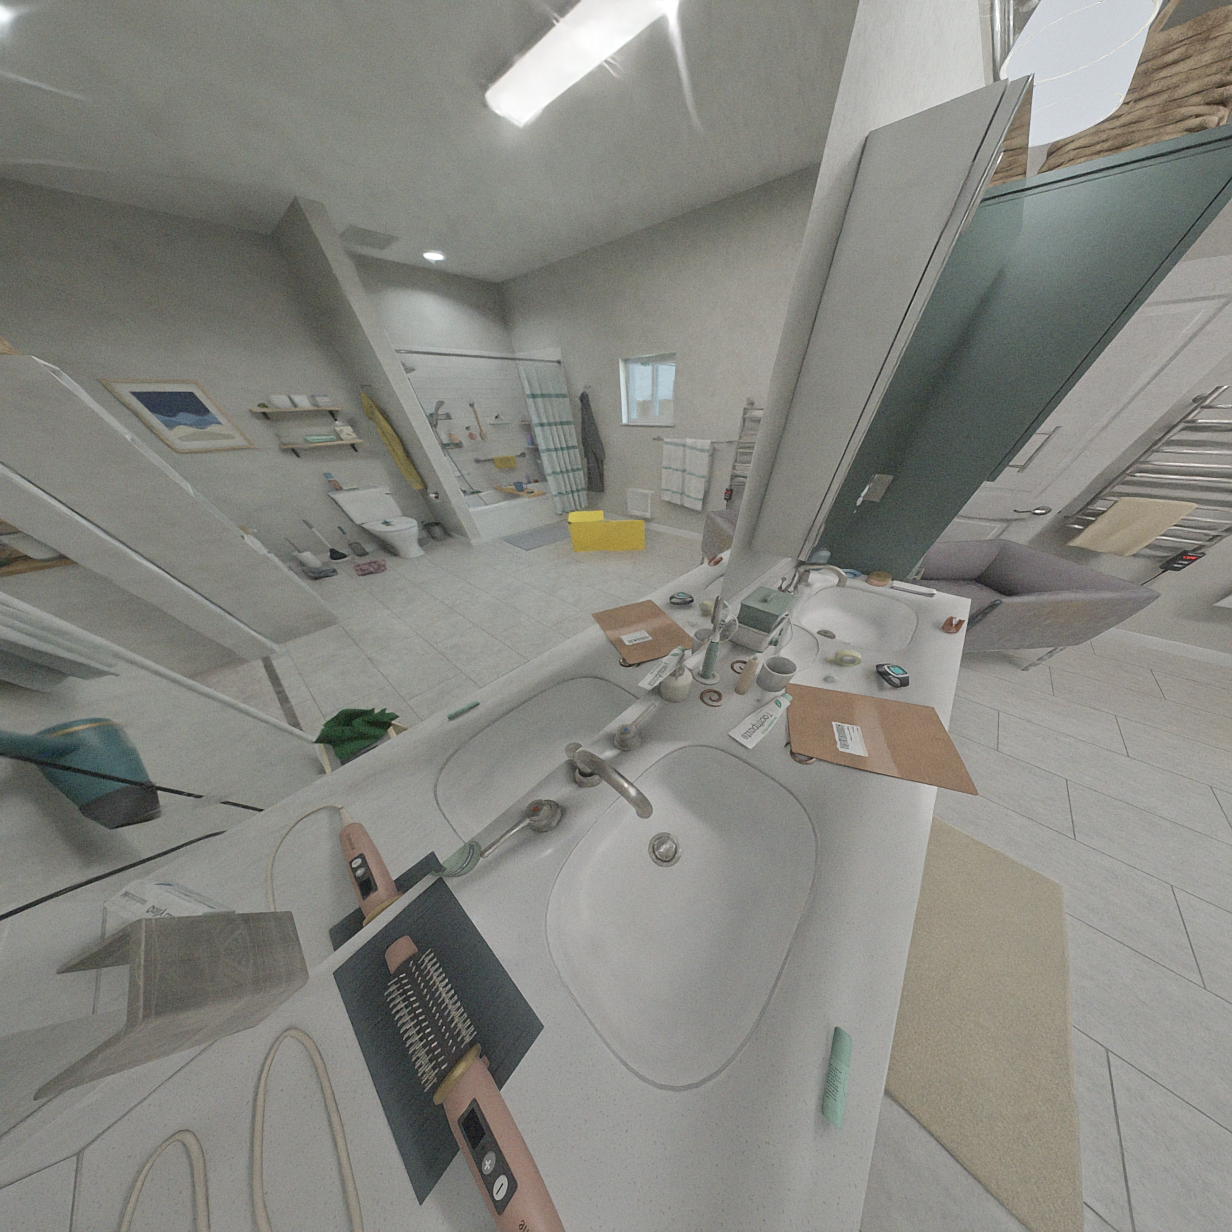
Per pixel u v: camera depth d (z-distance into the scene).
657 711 0.699
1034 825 1.141
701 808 0.660
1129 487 1.612
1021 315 0.690
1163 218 0.551
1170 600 1.759
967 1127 0.670
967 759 1.351
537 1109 0.308
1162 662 1.811
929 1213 0.604
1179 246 0.558
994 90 0.320
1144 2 0.367
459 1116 0.285
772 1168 0.282
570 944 0.468
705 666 0.728
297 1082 0.322
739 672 0.786
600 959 0.474
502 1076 0.322
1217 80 0.501
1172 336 1.245
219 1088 0.320
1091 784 1.257
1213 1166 0.636
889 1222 0.598
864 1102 0.308
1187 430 1.427
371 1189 0.278
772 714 0.665
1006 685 1.689
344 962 0.390
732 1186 0.276
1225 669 1.757
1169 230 0.554
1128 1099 0.697
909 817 0.515
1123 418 1.415
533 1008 0.359
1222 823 1.136
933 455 0.908
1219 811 1.168
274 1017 0.357
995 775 1.293
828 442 0.583
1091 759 1.342
